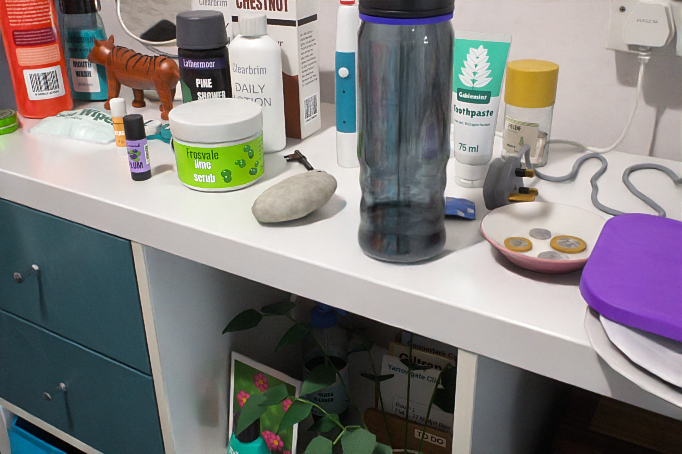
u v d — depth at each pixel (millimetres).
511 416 677
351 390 1034
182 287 781
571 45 823
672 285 472
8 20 905
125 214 707
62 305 839
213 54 819
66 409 933
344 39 725
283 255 611
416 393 897
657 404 476
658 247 514
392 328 1133
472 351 542
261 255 626
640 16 721
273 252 617
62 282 820
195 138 702
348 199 709
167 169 789
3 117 904
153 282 741
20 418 1059
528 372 696
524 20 841
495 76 679
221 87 837
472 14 872
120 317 783
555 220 625
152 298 745
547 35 833
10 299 902
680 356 445
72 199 746
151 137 877
